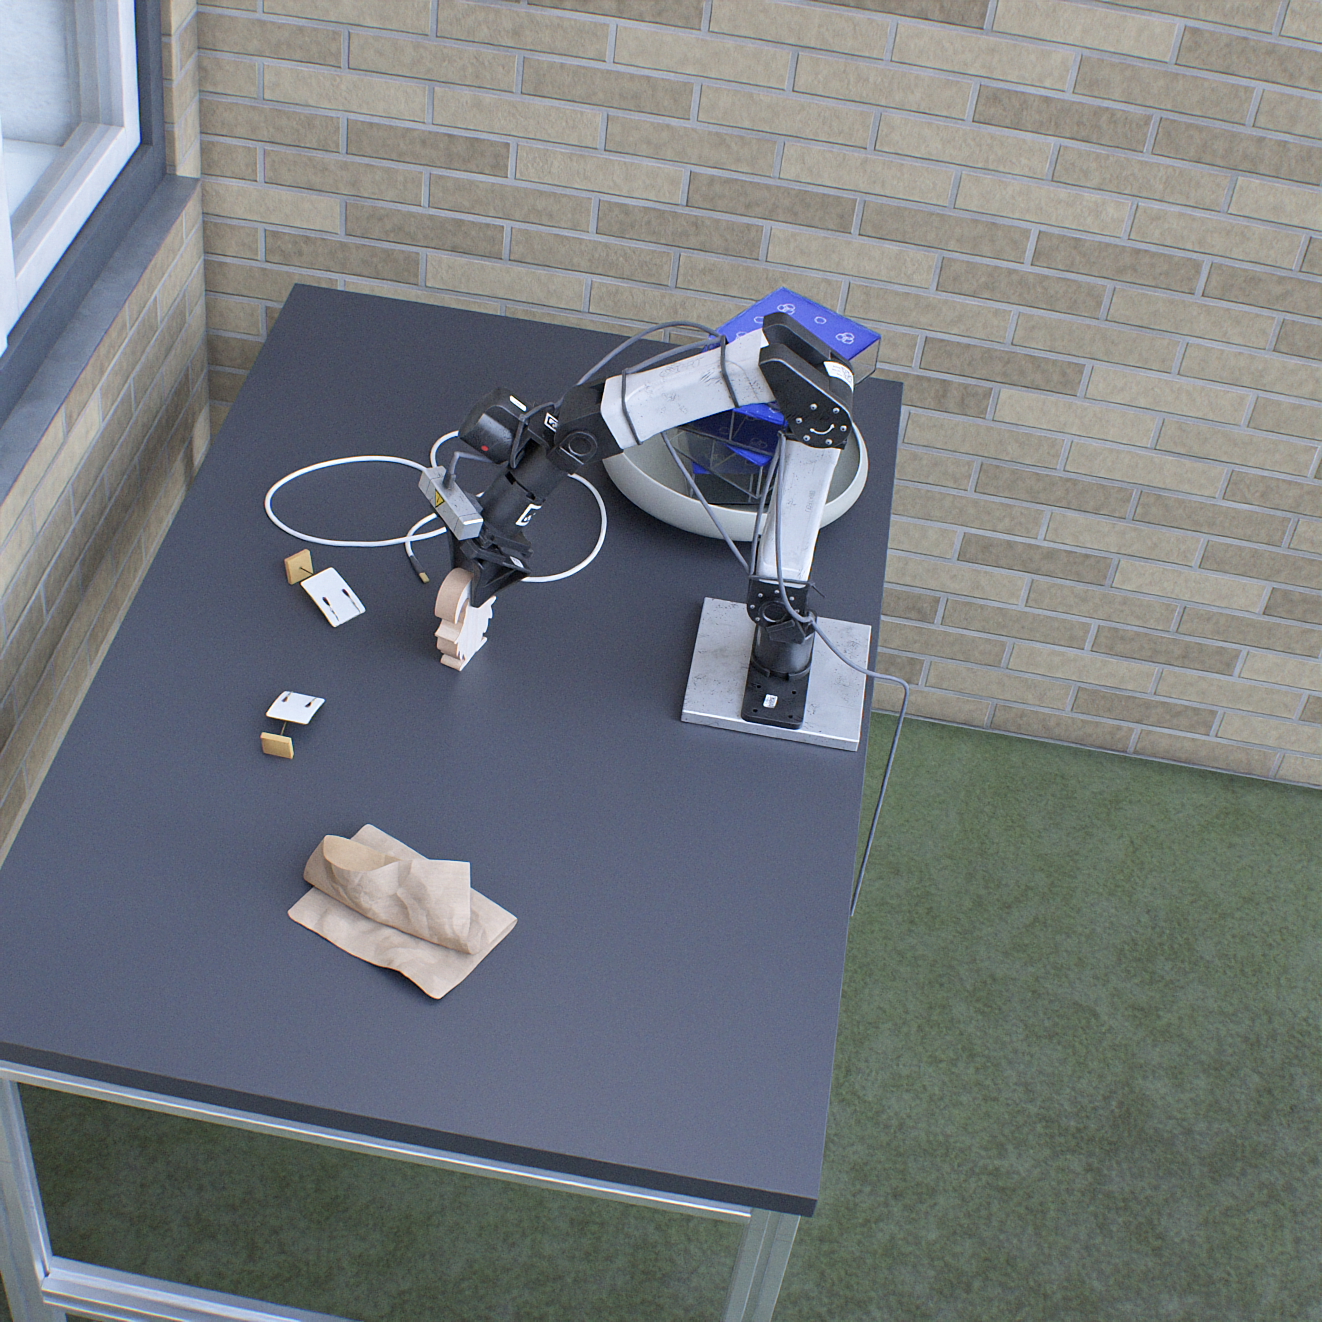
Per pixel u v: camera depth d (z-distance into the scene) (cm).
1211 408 298.6
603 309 303.9
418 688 238.6
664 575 256.9
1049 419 304.4
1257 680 330.3
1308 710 332.7
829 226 289.2
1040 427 305.5
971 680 339.6
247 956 208.2
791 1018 209.0
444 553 256.1
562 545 259.3
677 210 291.2
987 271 289.9
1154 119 270.7
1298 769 341.3
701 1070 203.3
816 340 218.2
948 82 272.1
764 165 284.5
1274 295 284.9
